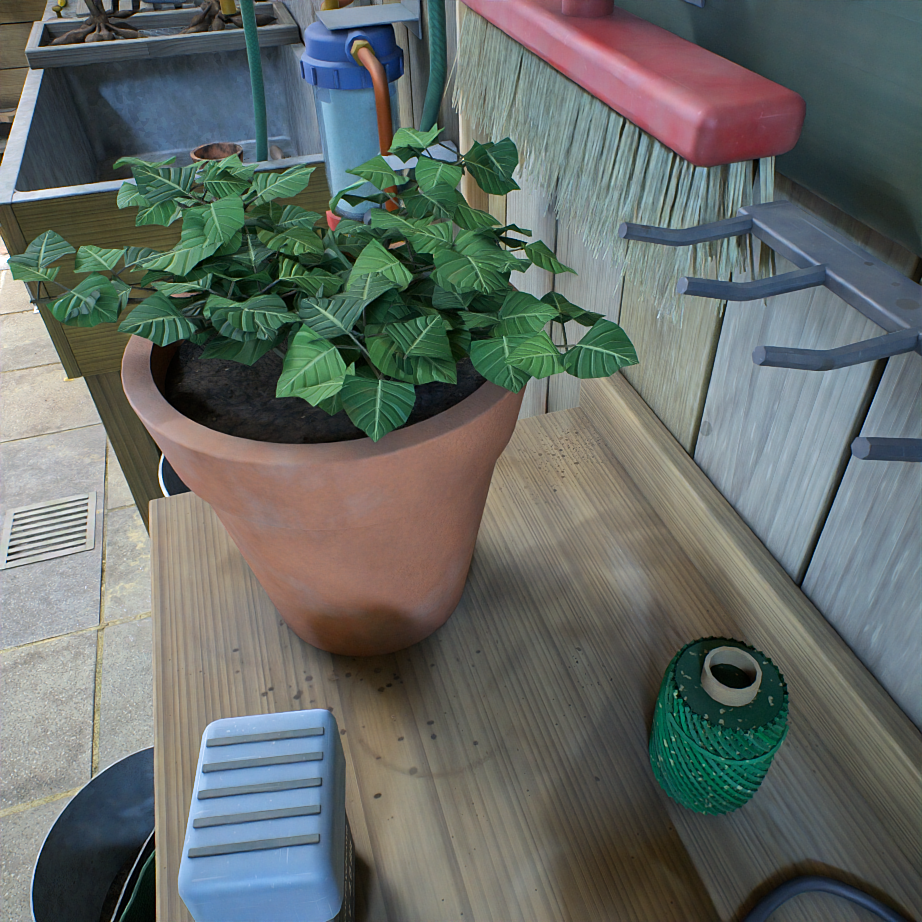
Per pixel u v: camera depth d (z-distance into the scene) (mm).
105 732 1469
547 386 764
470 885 373
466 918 363
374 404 281
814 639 410
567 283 660
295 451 325
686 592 498
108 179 1900
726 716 345
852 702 388
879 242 333
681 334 500
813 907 363
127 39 1654
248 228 409
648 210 339
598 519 548
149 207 377
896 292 242
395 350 301
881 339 225
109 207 1183
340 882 289
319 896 276
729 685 357
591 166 382
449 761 419
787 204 291
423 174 403
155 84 1930
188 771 420
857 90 303
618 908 364
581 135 388
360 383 283
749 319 430
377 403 281
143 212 377
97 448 2086
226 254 365
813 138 330
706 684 352
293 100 1860
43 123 1484
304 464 319
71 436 2127
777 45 339
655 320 528
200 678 462
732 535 465
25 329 2544
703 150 292
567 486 574
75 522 1878
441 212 379
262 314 315
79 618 1668
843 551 397
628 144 350
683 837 387
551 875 376
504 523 548
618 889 370
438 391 383
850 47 302
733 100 290
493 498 567
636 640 472
